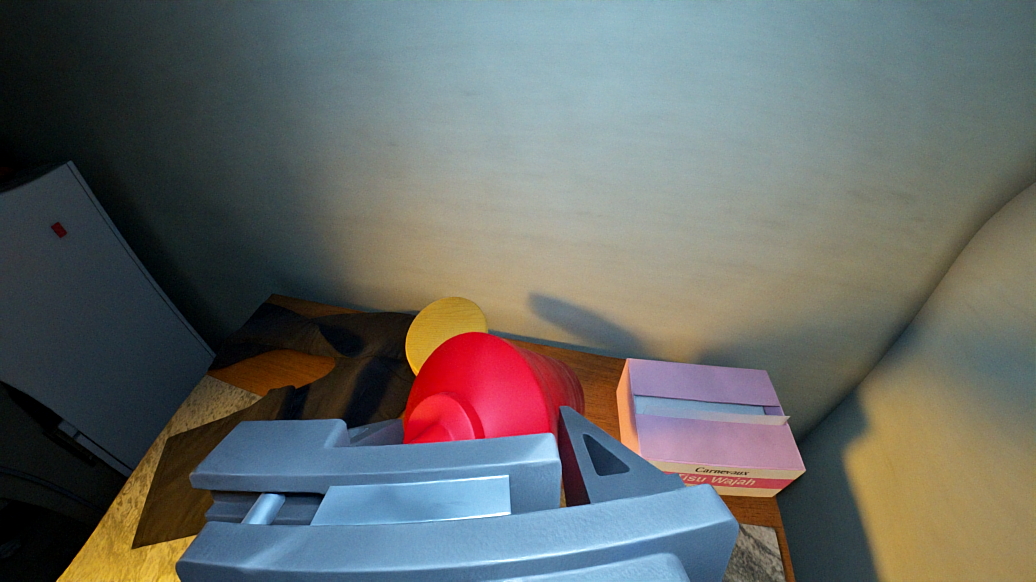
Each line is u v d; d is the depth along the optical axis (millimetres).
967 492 220
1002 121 180
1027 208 198
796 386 451
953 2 155
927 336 295
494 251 438
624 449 96
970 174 208
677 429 322
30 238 413
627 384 376
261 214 510
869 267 307
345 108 358
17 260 399
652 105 283
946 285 269
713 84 258
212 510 58
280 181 453
